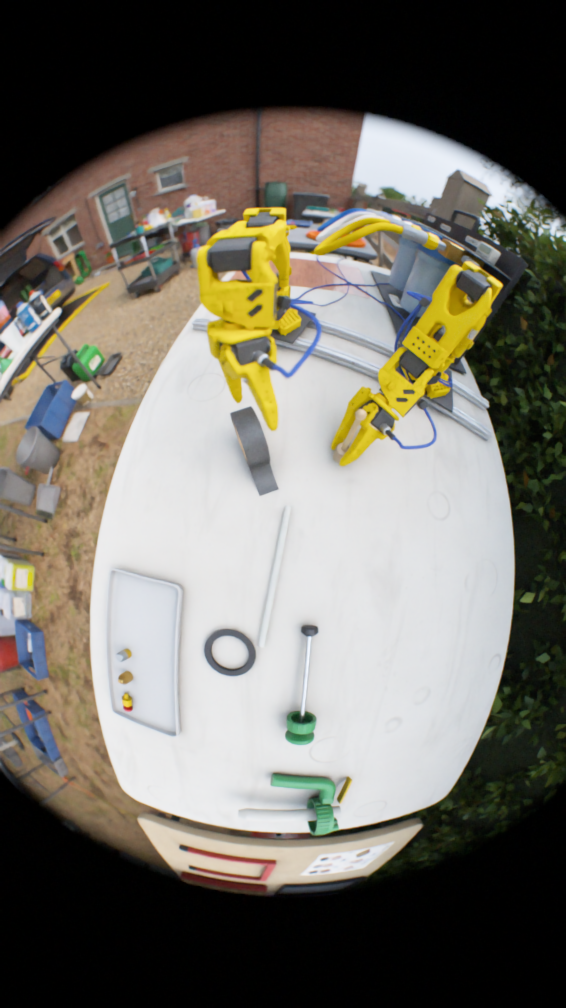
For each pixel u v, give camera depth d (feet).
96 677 0.704
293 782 0.562
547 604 1.015
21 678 1.888
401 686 0.797
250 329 0.524
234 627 0.860
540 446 1.160
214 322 0.566
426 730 0.704
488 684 0.766
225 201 5.469
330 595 0.917
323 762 0.659
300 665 0.826
